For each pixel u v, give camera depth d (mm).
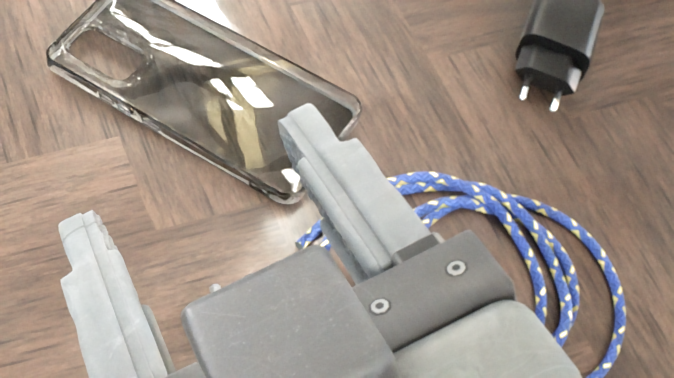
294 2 641
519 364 194
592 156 569
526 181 561
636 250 533
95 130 590
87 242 290
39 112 598
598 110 587
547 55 584
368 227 253
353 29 627
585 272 527
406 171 568
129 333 258
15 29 635
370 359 184
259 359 194
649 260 529
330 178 272
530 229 535
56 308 528
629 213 546
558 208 550
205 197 562
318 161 278
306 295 202
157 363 248
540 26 587
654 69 603
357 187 264
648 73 602
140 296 530
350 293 198
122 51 622
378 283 225
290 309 201
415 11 634
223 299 210
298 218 553
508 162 569
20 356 513
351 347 188
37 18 639
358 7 637
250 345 198
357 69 609
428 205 544
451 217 550
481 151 573
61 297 531
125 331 259
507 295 212
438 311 213
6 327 522
